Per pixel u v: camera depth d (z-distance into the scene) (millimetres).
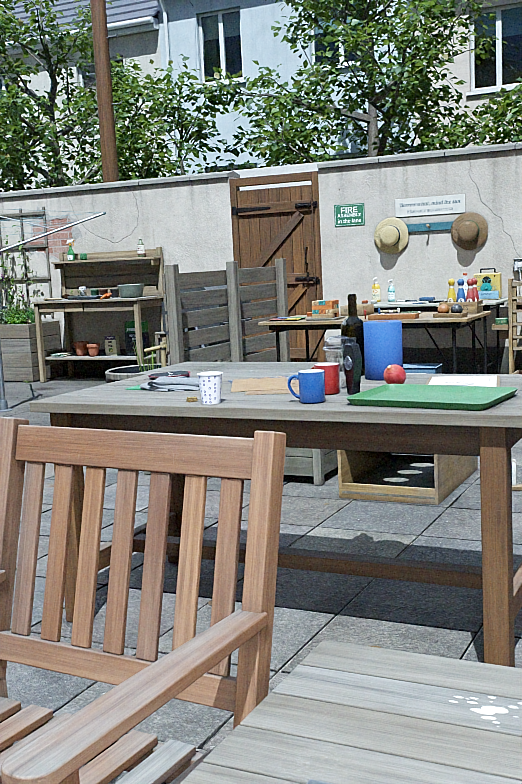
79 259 10285
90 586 1688
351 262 9003
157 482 1638
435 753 1249
